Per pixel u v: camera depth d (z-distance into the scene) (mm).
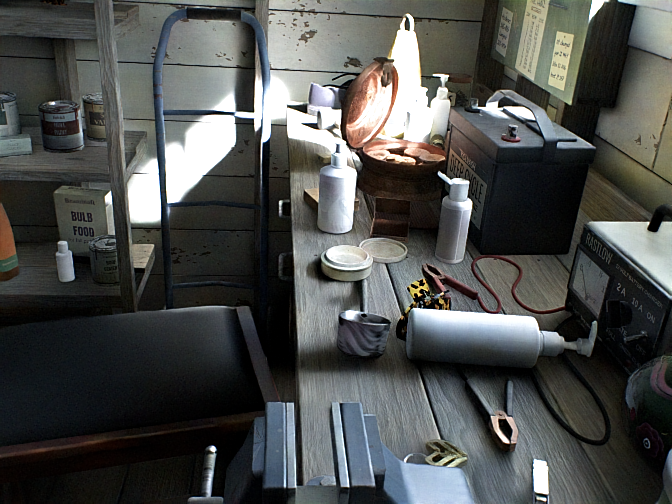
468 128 1198
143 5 2048
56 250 2209
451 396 797
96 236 2088
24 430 1163
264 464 506
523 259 1157
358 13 2113
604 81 1440
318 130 1817
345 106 1338
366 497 495
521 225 1139
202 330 1423
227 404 1264
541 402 798
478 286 1055
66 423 1183
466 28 2159
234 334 1435
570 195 1128
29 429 1165
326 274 1048
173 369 1294
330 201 1175
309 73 2179
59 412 1187
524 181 1103
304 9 2094
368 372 829
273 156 2294
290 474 498
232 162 2291
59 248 1984
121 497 1746
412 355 833
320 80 2192
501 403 791
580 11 1419
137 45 2097
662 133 1291
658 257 834
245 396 1277
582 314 935
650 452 647
